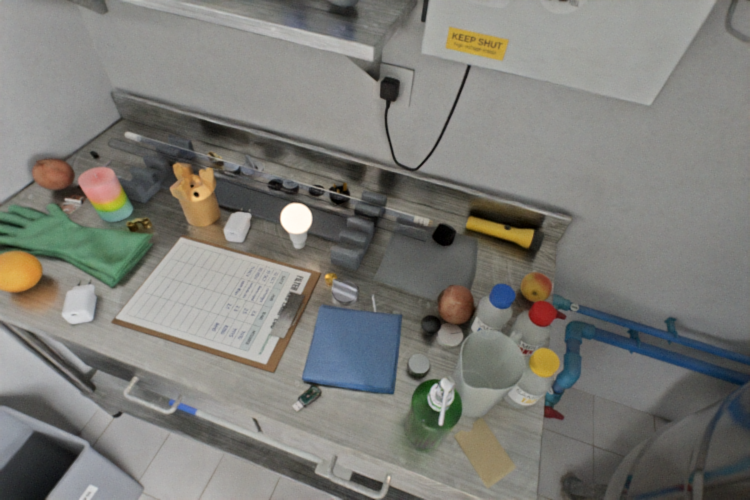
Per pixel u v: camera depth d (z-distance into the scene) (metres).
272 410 0.687
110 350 0.733
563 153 0.855
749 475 0.634
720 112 0.708
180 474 1.358
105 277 0.815
